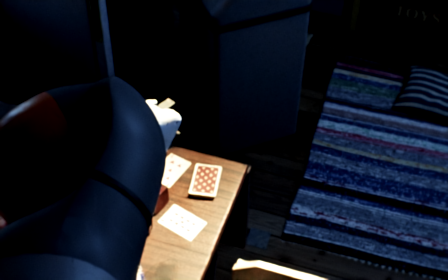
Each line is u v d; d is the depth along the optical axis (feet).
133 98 1.949
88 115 1.879
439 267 7.137
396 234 7.466
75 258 1.495
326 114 8.919
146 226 1.769
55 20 7.358
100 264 1.534
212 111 7.749
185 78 8.485
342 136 8.615
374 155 8.372
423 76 9.123
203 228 4.492
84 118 1.876
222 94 7.553
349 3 10.937
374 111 8.977
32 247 1.482
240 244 5.663
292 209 7.719
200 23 7.256
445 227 7.541
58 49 7.663
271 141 8.479
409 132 8.687
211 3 6.892
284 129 8.428
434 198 7.861
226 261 7.198
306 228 7.519
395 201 7.822
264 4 6.928
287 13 7.114
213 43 7.050
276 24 7.185
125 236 1.655
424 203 7.803
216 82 7.408
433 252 7.284
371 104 9.081
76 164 1.847
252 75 7.550
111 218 1.636
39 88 8.330
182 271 4.237
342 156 8.353
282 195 7.900
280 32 7.288
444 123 8.824
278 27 7.226
